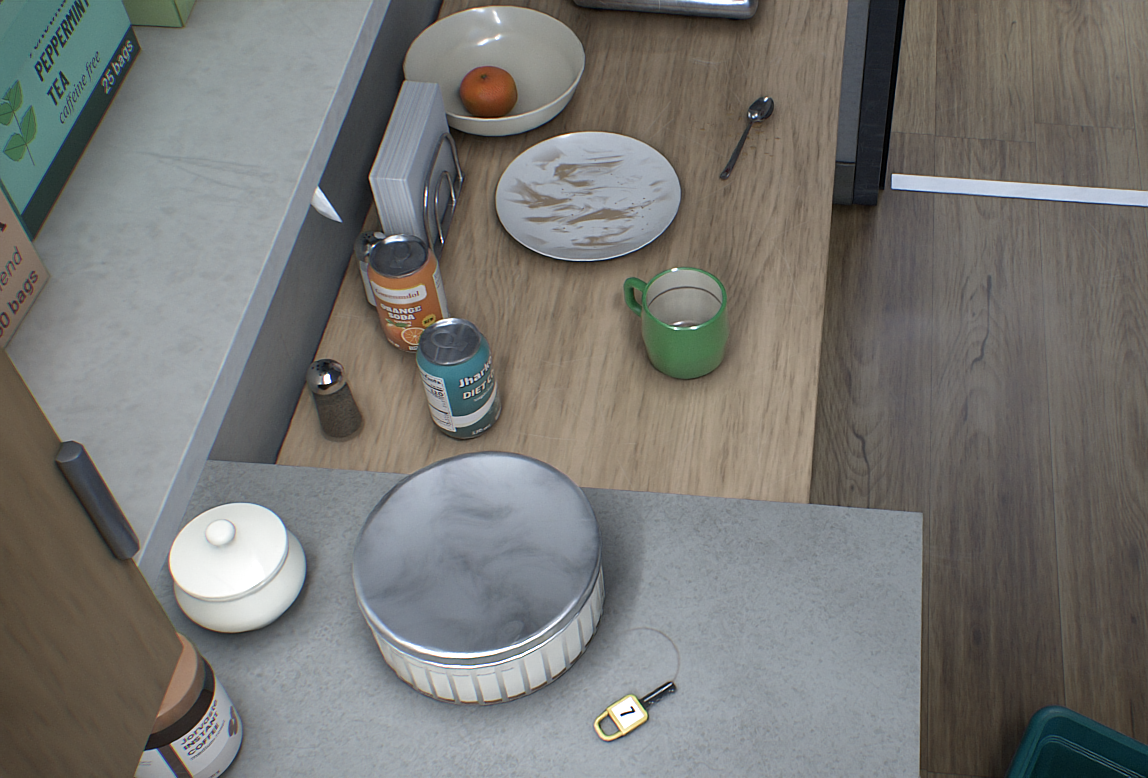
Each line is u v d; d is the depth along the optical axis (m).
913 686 1.064
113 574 0.437
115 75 0.638
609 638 1.081
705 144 1.661
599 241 1.551
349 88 0.665
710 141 1.664
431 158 1.507
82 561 0.418
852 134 2.539
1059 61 2.937
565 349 1.462
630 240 1.546
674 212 1.567
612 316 1.492
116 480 0.515
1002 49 2.955
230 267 0.580
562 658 1.044
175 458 0.521
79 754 0.427
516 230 1.545
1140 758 1.834
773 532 1.144
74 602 0.416
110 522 0.423
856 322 2.480
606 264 1.538
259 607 1.038
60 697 0.413
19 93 0.567
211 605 1.027
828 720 1.045
